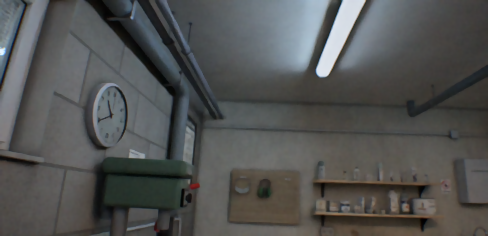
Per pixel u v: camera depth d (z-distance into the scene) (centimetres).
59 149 102.3
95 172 125.5
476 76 199.7
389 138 316.5
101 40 126.4
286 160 316.3
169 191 121.2
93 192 124.3
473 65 221.4
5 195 79.4
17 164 83.7
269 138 323.7
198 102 311.9
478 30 175.9
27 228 87.6
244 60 237.6
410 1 155.5
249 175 310.2
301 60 232.4
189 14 179.3
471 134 312.5
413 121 320.1
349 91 292.0
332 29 181.5
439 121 318.4
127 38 150.2
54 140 99.6
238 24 187.8
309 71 251.6
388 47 204.8
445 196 296.9
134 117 162.3
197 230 301.7
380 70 241.6
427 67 230.6
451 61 217.9
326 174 310.0
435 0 152.9
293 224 298.4
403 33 186.3
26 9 97.6
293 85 284.5
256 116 331.2
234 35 201.1
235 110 334.5
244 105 335.5
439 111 321.5
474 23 169.3
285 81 275.9
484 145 308.5
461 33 180.8
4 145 91.5
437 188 299.6
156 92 193.4
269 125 327.7
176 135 217.3
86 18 114.7
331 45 192.5
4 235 78.9
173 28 154.0
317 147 318.2
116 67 140.5
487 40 185.8
